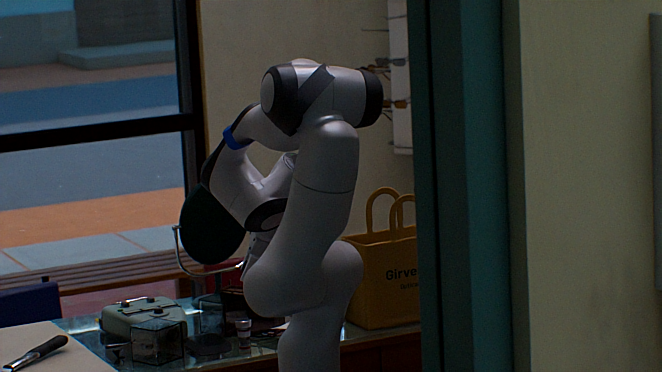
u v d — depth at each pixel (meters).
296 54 7.038
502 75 2.211
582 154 2.231
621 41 2.232
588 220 2.249
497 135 2.220
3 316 4.657
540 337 2.243
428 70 2.290
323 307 3.139
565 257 2.242
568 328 2.260
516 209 2.228
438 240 2.334
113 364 6.891
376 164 7.262
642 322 2.309
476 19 2.184
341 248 3.163
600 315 2.278
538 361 2.247
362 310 3.856
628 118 2.253
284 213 3.088
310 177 3.017
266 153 7.043
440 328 2.353
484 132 2.212
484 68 2.199
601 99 2.232
